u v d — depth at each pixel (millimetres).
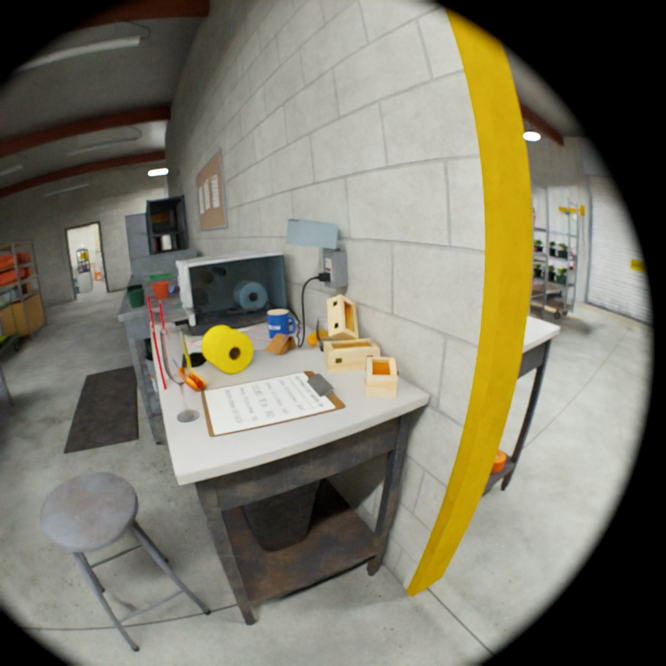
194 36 2317
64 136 3821
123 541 1304
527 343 913
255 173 1622
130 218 8634
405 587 990
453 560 1059
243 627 909
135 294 1833
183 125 3477
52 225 7732
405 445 847
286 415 755
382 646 765
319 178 1080
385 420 743
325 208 1097
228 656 782
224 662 756
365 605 956
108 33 1822
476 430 661
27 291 5282
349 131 851
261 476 700
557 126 3548
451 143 549
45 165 5433
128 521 743
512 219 514
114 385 2983
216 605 1007
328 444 743
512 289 567
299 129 1108
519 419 1891
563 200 4618
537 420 1825
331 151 968
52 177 6191
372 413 734
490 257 551
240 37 1355
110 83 2945
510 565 925
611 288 3959
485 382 623
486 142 464
